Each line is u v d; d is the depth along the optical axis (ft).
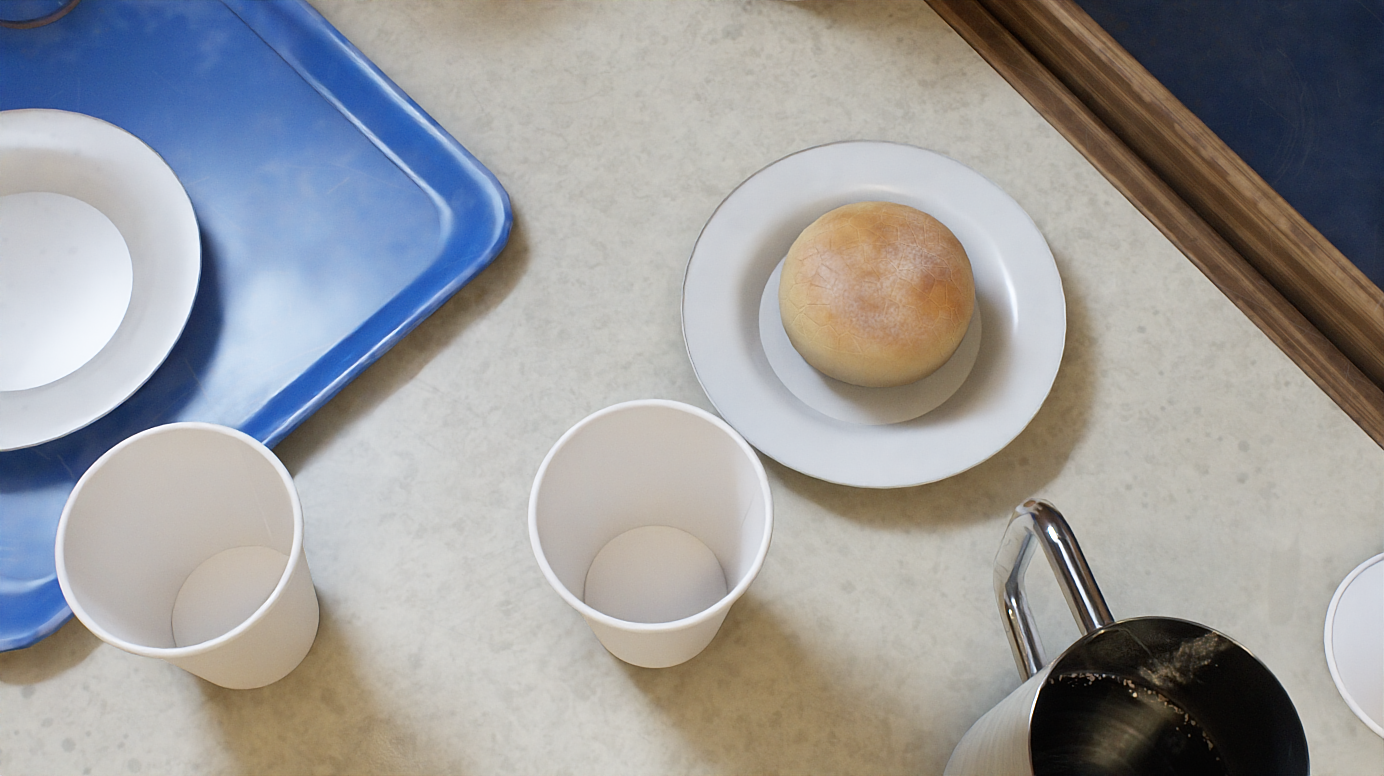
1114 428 2.543
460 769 2.355
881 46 2.801
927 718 2.379
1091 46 2.672
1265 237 2.595
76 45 2.798
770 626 2.430
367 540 2.482
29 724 2.382
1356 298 2.504
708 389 2.492
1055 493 2.505
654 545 2.440
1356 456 2.524
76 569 2.118
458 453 2.533
